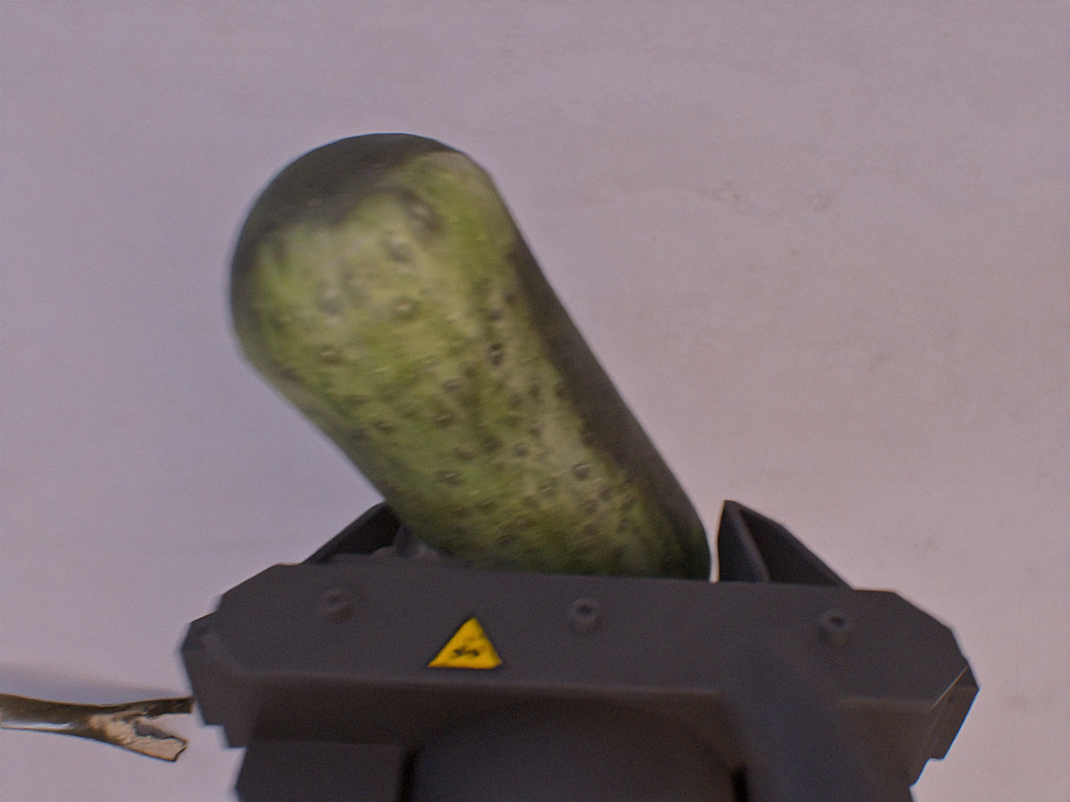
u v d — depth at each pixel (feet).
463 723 0.495
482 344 0.522
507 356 0.537
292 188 0.506
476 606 0.465
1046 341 1.456
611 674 0.435
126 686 1.302
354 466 0.588
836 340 1.443
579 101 1.506
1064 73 1.549
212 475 1.364
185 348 1.400
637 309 1.440
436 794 0.475
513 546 0.591
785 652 0.167
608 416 0.611
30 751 1.281
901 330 1.450
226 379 1.393
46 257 1.420
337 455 1.377
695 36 1.537
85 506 1.349
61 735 1.287
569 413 0.579
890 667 0.442
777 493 1.392
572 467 0.583
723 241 1.468
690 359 1.428
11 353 1.389
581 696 0.484
